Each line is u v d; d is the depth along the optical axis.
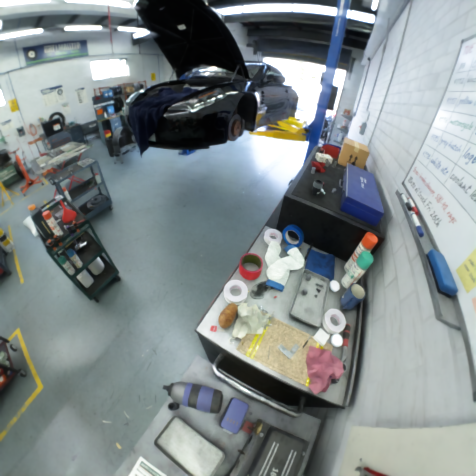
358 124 2.920
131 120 1.833
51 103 3.849
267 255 0.863
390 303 0.538
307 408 0.729
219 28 1.397
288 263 0.836
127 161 4.145
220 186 3.405
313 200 0.870
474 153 0.261
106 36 4.202
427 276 0.314
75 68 3.963
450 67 0.349
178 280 1.940
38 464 0.446
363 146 1.270
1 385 0.626
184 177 3.582
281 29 4.344
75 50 3.593
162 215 2.690
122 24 4.059
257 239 0.969
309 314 0.676
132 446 0.815
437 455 0.110
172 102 1.560
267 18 3.330
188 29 1.477
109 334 1.401
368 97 2.362
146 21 1.357
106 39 4.275
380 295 0.633
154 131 1.770
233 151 4.838
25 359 0.971
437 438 0.130
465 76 0.267
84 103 4.942
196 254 2.223
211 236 2.461
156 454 0.394
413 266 0.477
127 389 1.110
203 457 0.410
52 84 3.565
